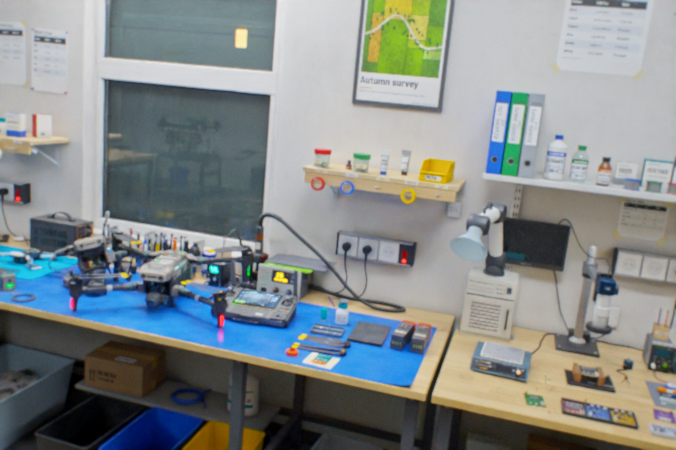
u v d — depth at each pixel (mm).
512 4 2461
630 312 2527
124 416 2895
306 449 2997
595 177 2480
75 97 3091
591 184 2310
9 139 2926
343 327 2467
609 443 2636
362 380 2037
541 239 2526
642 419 1945
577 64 2430
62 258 2999
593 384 2134
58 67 3088
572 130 2475
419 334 2309
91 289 2391
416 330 2345
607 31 2382
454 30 2538
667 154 2394
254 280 2923
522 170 2310
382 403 2898
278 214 2889
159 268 2406
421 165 2666
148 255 2619
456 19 2529
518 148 2302
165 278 2385
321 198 2817
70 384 3392
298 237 2754
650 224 2451
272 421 3080
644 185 2354
